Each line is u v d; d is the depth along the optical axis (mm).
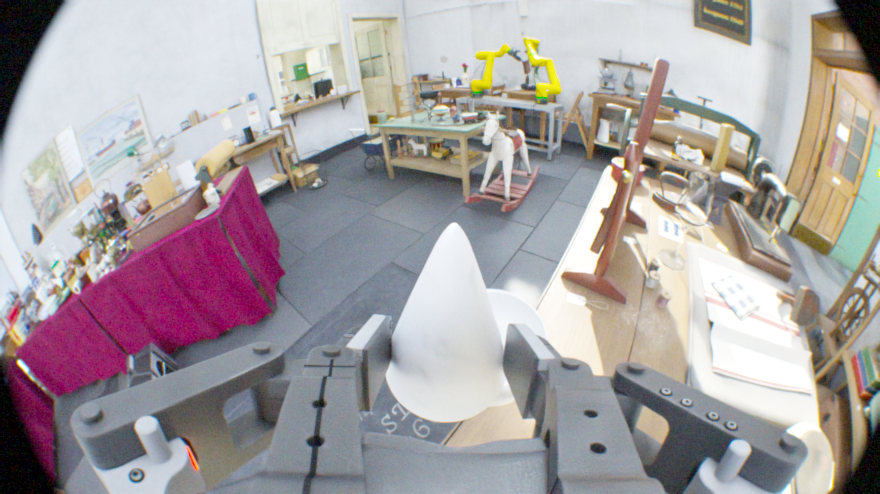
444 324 72
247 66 2287
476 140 3817
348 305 1544
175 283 998
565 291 517
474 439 322
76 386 629
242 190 1410
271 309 1541
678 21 1725
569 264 576
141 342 992
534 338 90
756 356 288
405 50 4129
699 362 328
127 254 850
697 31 1642
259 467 785
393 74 4482
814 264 1193
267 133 2632
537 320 151
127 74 1076
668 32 1905
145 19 897
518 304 160
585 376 60
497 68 3600
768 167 489
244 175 1506
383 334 94
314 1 2454
